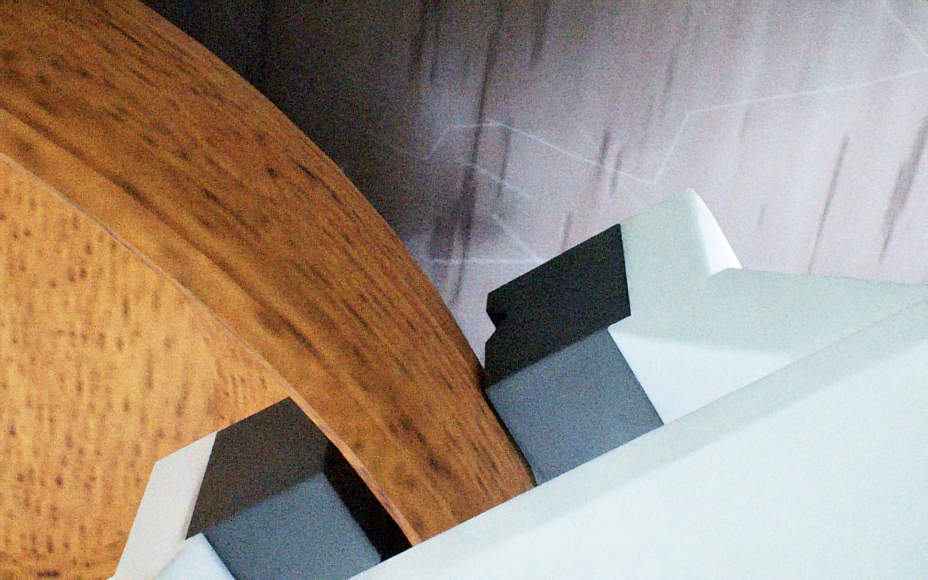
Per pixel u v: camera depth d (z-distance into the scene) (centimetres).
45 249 15.7
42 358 16.4
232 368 15.8
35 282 15.9
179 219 9.7
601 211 15.3
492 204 15.5
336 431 9.9
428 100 15.1
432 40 14.8
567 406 11.4
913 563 6.1
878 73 14.2
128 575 11.8
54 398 16.6
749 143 14.7
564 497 7.7
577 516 7.4
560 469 11.6
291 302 9.9
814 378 7.5
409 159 15.5
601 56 14.6
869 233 14.9
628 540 7.1
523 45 14.7
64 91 9.7
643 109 14.8
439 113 15.2
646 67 14.6
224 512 11.9
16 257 15.8
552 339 11.5
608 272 11.9
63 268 15.8
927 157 14.5
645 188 15.1
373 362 10.2
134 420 16.5
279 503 11.7
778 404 7.4
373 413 10.0
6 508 17.4
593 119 14.9
